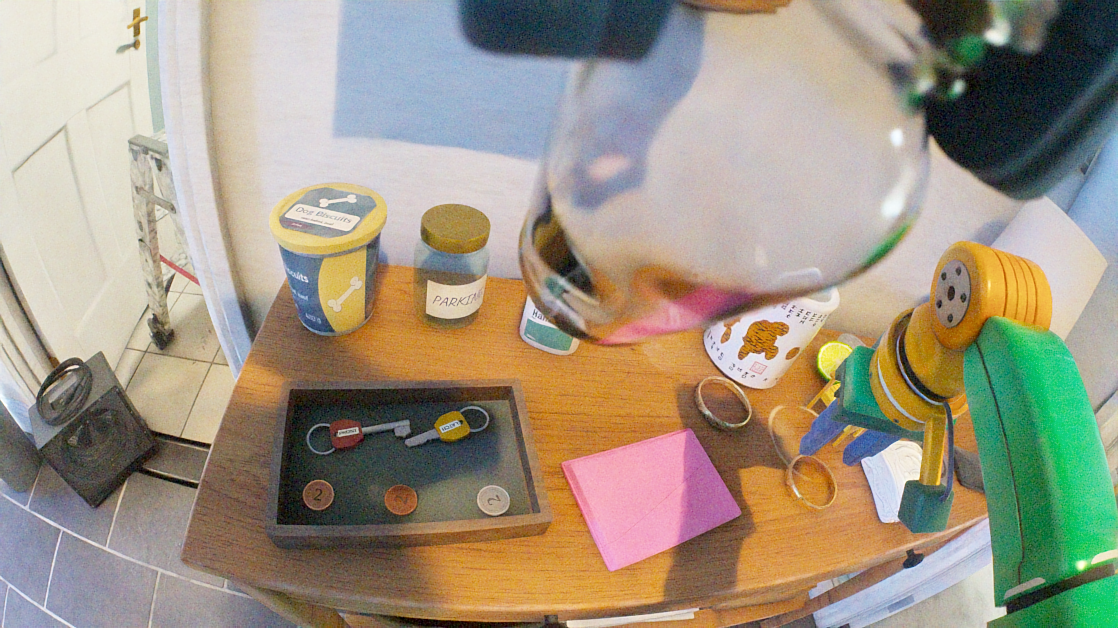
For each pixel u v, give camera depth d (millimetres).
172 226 1333
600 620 788
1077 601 51
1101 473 72
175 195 667
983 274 135
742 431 449
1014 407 109
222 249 445
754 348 462
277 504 255
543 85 390
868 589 918
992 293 132
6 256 442
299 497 281
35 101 411
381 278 473
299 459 301
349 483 302
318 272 337
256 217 443
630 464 378
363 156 418
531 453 341
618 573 316
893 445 432
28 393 583
